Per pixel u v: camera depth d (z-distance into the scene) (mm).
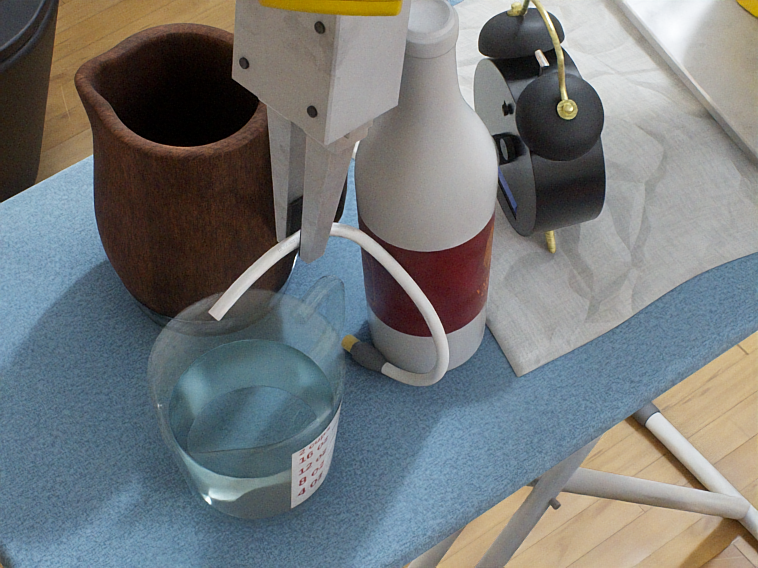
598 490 1720
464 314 1100
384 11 797
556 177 1124
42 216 1225
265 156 1062
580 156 1109
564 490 1670
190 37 1085
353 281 1191
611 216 1221
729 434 2152
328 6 792
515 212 1187
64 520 1085
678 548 2062
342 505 1090
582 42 1318
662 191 1234
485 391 1139
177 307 1125
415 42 933
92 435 1121
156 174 1039
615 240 1208
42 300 1183
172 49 1091
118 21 2569
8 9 1995
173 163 1029
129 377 1147
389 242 1037
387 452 1112
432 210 1006
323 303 1180
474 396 1136
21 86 2047
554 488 1585
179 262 1089
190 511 1089
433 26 936
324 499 1093
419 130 982
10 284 1191
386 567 1072
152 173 1039
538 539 2071
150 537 1078
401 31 897
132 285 1126
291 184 981
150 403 1135
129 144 1030
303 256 1003
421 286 1063
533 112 1093
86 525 1083
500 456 1110
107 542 1076
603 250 1203
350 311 1176
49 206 1230
